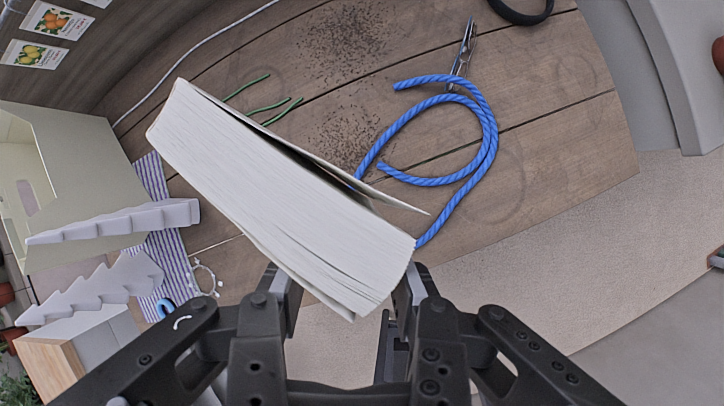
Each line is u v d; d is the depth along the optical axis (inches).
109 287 14.50
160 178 18.61
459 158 15.23
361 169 15.75
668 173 36.70
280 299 3.43
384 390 2.07
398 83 14.87
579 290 42.83
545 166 14.35
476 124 14.86
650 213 38.41
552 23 13.17
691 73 9.50
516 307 45.42
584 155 13.77
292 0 15.80
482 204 15.25
